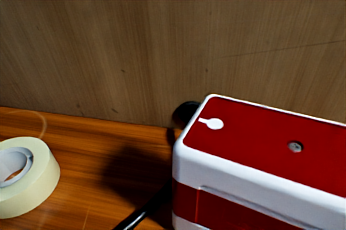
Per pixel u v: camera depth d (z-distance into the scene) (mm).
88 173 178
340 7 117
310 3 119
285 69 145
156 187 166
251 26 133
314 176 79
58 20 160
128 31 153
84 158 188
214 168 86
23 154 172
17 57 192
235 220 102
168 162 180
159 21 144
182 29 144
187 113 188
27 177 155
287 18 126
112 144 197
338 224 75
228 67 153
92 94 200
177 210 118
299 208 79
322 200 73
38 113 232
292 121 97
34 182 152
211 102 109
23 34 175
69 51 175
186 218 119
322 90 148
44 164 161
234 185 87
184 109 182
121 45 161
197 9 134
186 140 94
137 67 170
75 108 217
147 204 151
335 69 138
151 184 168
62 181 175
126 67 173
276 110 101
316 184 77
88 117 221
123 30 154
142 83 179
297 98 156
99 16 151
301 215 80
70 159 189
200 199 103
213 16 134
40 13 160
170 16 140
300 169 81
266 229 96
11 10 164
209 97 110
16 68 201
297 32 130
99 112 213
